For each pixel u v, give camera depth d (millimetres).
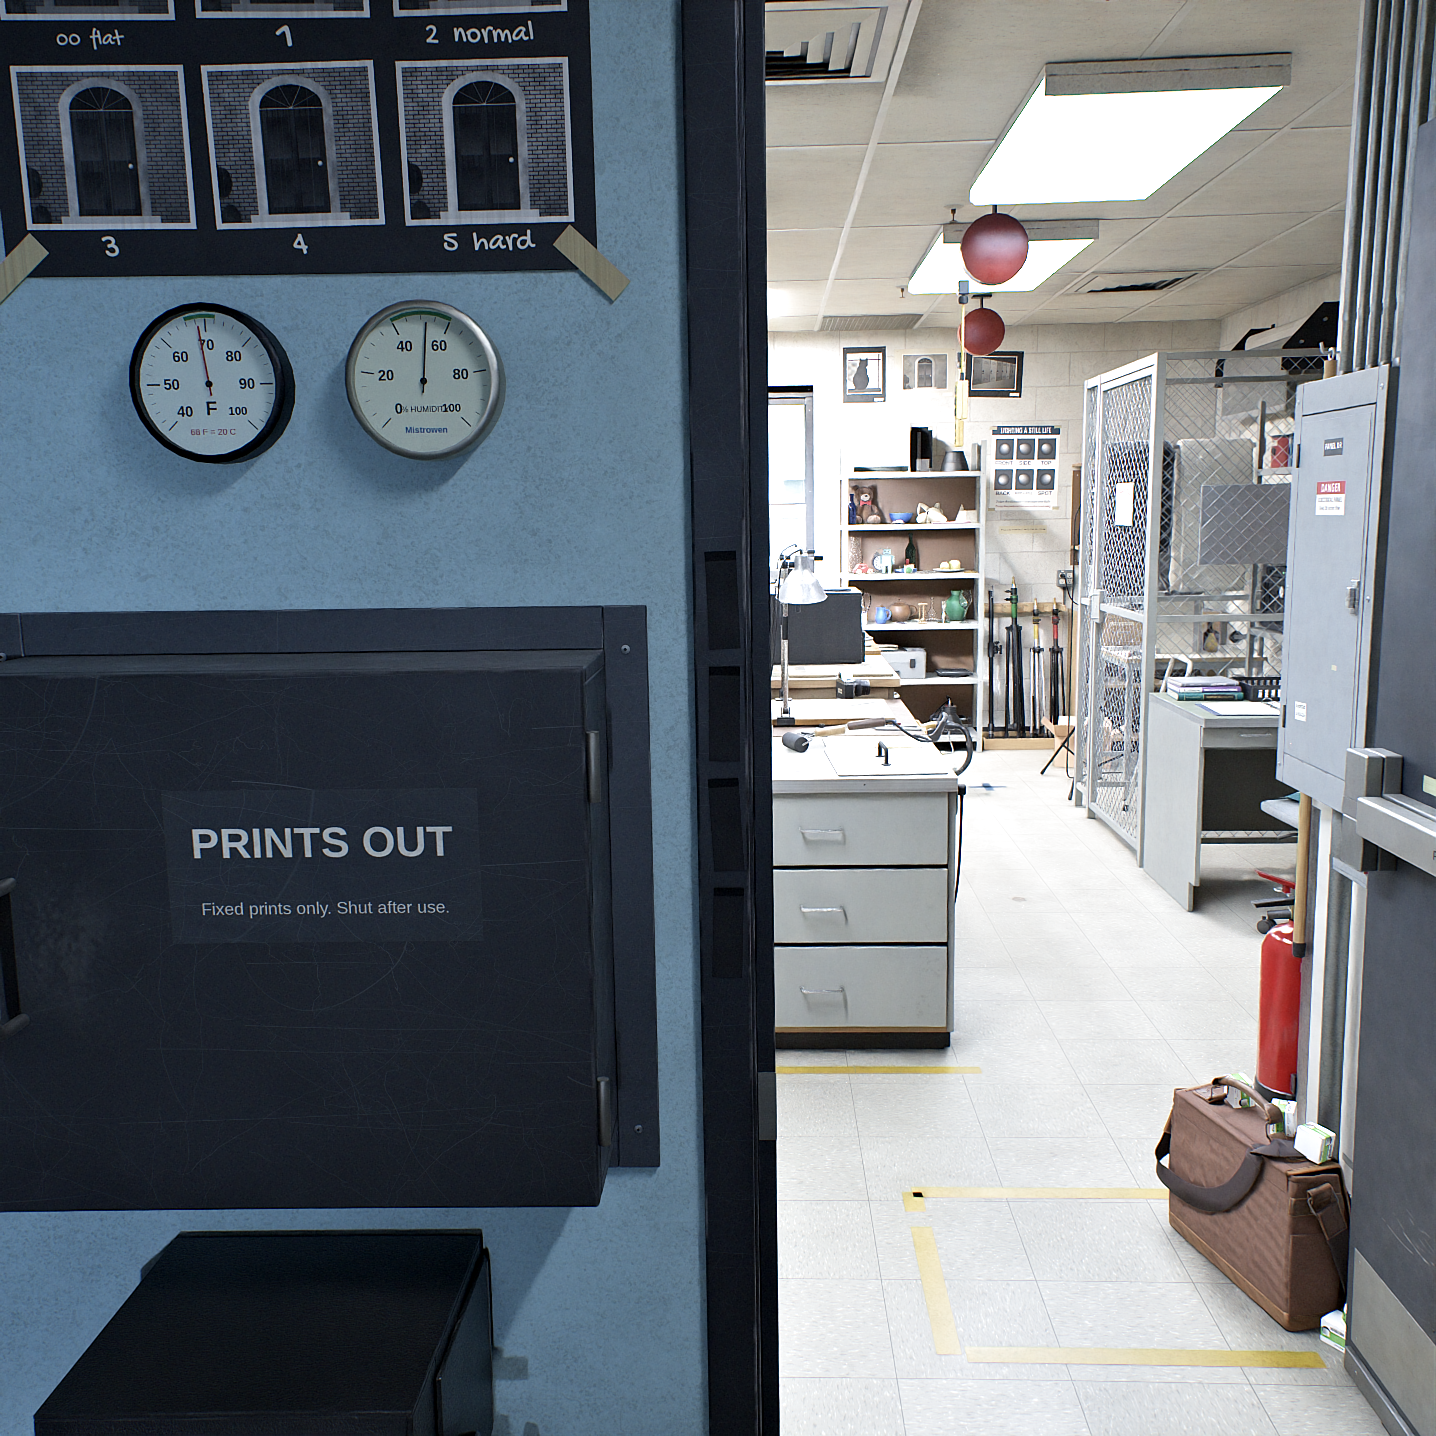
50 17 987
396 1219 1128
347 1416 904
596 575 1039
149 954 959
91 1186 988
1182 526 6631
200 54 987
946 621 8323
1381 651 2225
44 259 1013
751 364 1052
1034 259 5651
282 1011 963
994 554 8546
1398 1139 2196
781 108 3728
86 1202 990
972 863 5780
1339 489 2403
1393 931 2197
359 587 1046
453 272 1007
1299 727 2589
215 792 939
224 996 962
